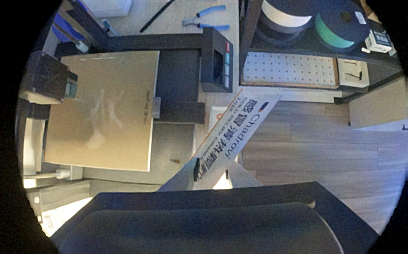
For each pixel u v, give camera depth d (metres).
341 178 1.082
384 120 0.817
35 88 0.154
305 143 1.120
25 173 0.376
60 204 0.260
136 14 0.453
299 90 1.035
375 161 1.087
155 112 0.314
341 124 1.129
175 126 0.360
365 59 0.548
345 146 1.109
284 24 0.480
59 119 0.318
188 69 0.376
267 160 1.113
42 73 0.162
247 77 0.874
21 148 0.171
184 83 0.372
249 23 0.444
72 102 0.322
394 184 1.056
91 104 0.320
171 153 0.353
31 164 0.402
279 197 0.059
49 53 0.445
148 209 0.056
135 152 0.305
